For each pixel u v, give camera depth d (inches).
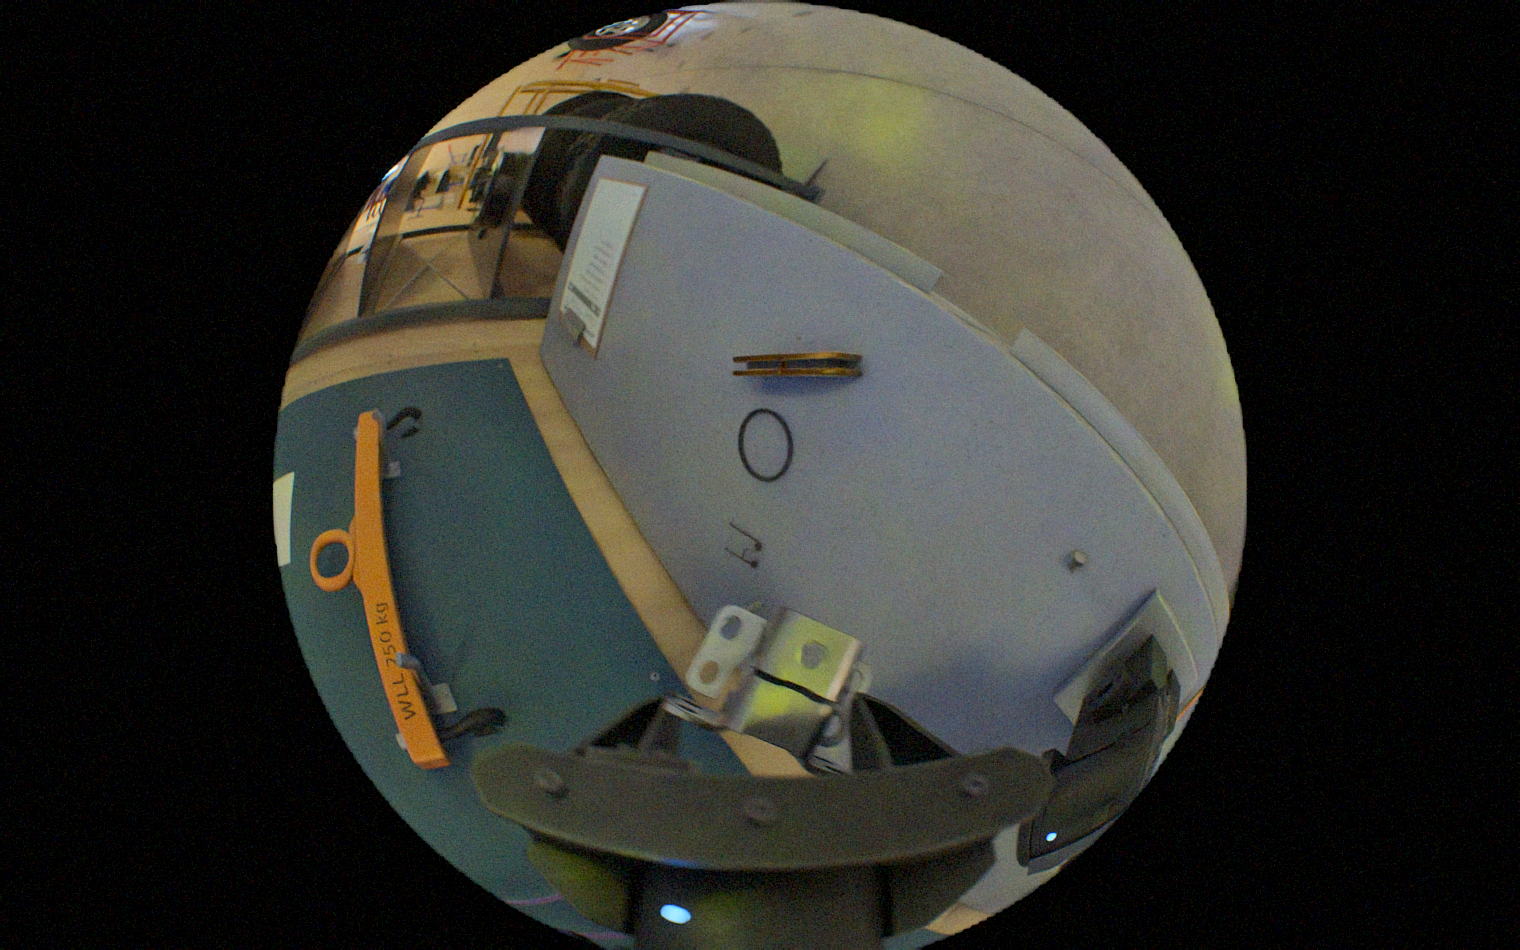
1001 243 38.55
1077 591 10.98
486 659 17.39
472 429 27.70
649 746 3.86
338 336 24.73
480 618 18.76
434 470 23.55
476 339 36.95
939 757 4.09
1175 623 7.65
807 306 16.62
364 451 18.31
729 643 6.21
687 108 36.13
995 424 12.42
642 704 4.85
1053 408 10.97
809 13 38.36
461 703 15.01
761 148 46.06
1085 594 10.77
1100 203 27.07
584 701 18.40
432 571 18.96
